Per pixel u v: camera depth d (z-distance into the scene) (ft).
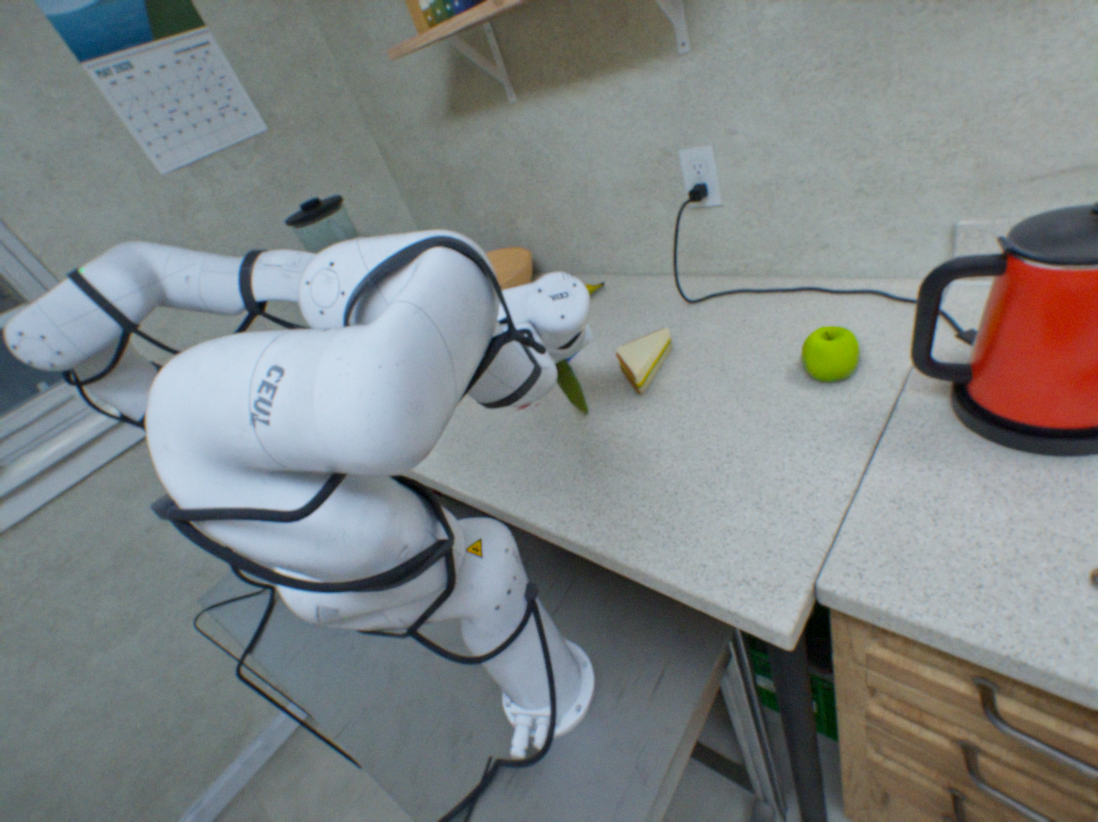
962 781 2.294
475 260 1.179
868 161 2.815
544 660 1.834
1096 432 1.874
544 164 4.118
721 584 1.978
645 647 2.352
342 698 2.656
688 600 2.052
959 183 2.642
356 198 5.150
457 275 1.129
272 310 4.775
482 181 4.643
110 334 2.286
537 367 1.872
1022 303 1.790
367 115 5.006
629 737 2.096
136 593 4.391
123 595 4.328
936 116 2.533
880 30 2.459
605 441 2.808
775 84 2.848
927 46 2.398
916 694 2.093
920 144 2.637
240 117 4.336
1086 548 1.672
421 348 0.983
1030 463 1.947
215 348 1.014
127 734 4.519
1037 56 2.216
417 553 1.345
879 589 1.781
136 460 4.237
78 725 4.259
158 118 3.963
